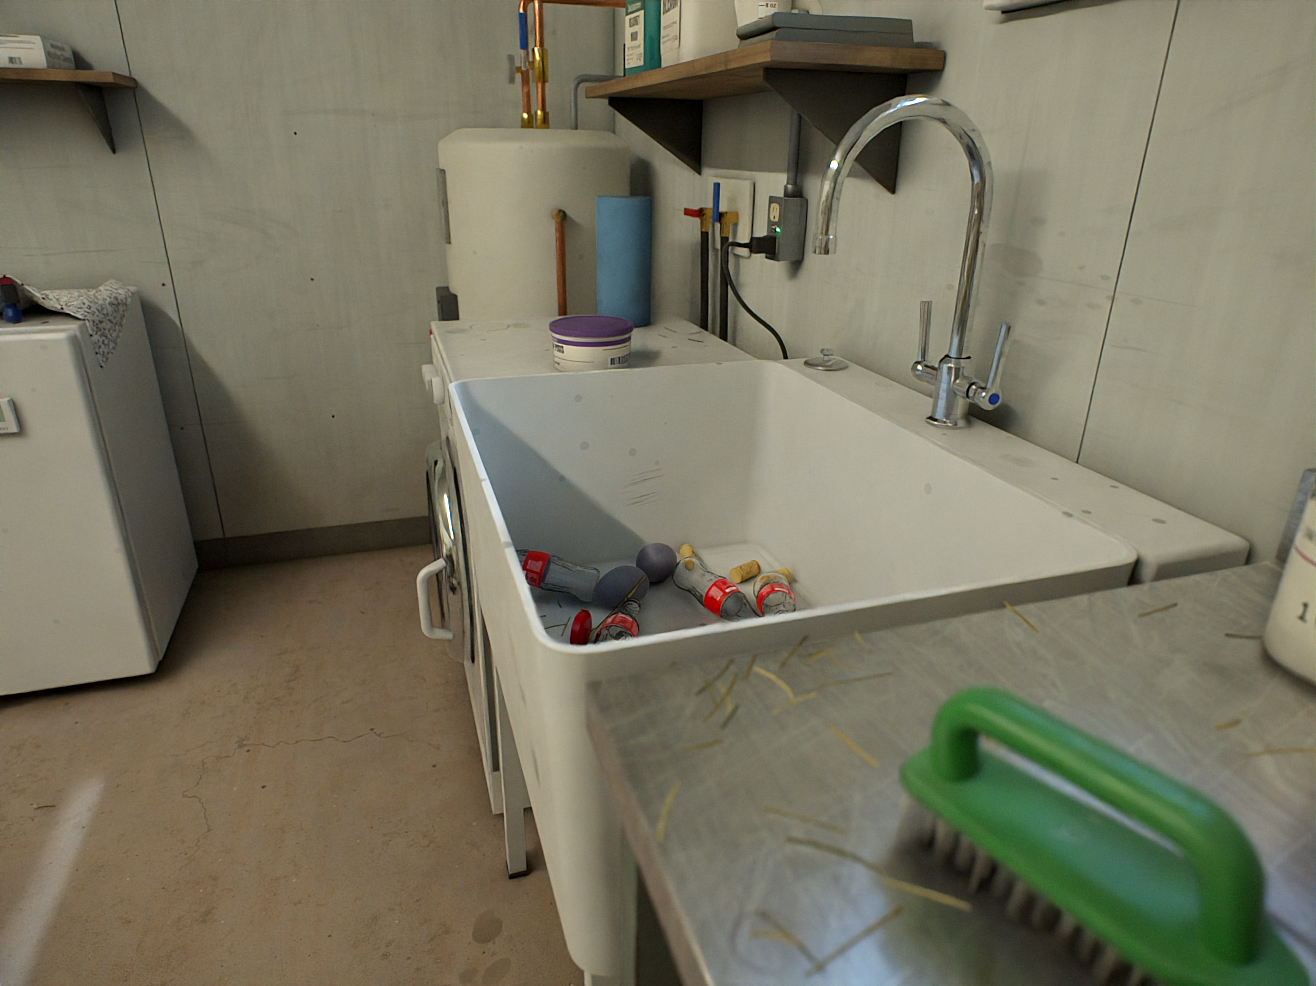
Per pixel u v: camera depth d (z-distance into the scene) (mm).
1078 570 662
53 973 1299
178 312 2248
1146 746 465
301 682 2009
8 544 1762
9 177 2028
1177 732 477
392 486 2608
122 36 1999
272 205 2224
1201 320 749
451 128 2290
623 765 445
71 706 1910
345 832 1574
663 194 2082
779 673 525
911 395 1129
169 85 2060
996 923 357
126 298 2015
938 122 866
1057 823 362
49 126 2016
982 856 364
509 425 1207
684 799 422
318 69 2144
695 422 1297
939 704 498
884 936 350
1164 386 792
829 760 451
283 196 2224
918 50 1019
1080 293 874
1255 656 551
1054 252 902
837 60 992
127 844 1539
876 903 365
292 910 1413
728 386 1296
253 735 1827
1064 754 336
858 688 511
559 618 1174
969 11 988
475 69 2255
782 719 482
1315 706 502
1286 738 474
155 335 2251
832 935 350
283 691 1975
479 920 1400
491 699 1501
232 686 1990
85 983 1285
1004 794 378
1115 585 683
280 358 2370
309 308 2345
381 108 2220
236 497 2473
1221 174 717
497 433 1205
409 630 2231
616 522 1309
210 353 2309
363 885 1463
